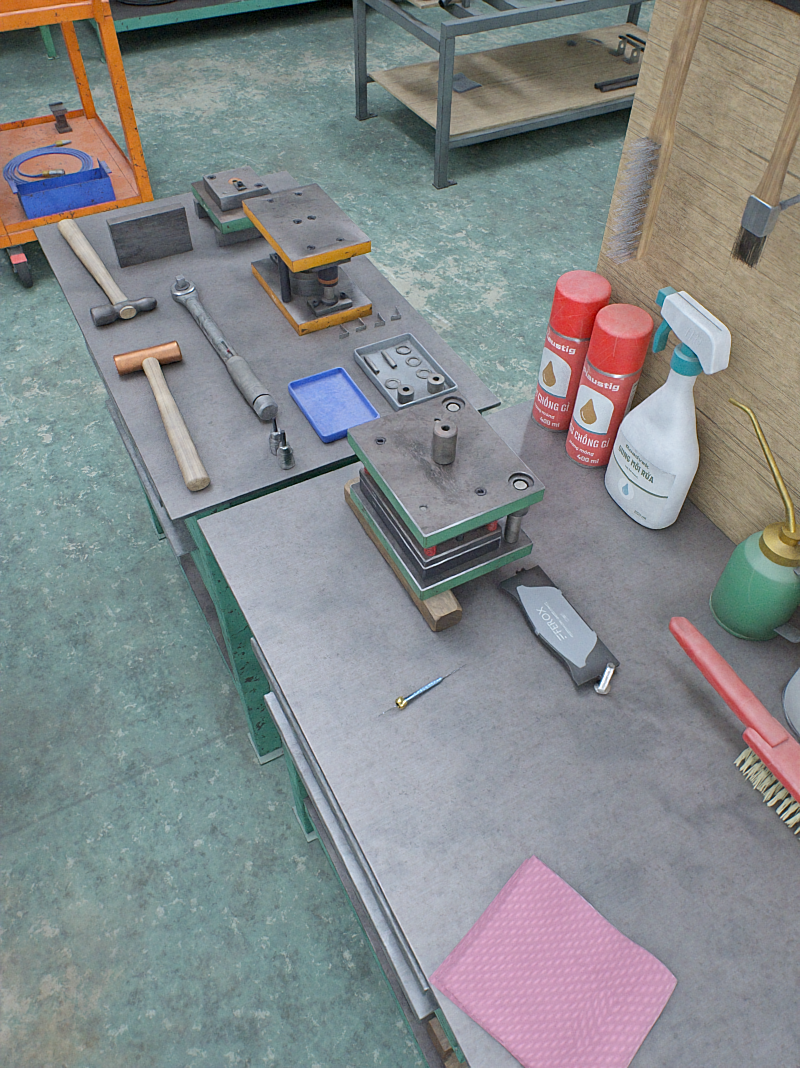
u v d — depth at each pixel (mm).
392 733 786
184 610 1915
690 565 926
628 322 886
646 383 984
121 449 2259
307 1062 1341
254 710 1533
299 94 3798
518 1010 632
